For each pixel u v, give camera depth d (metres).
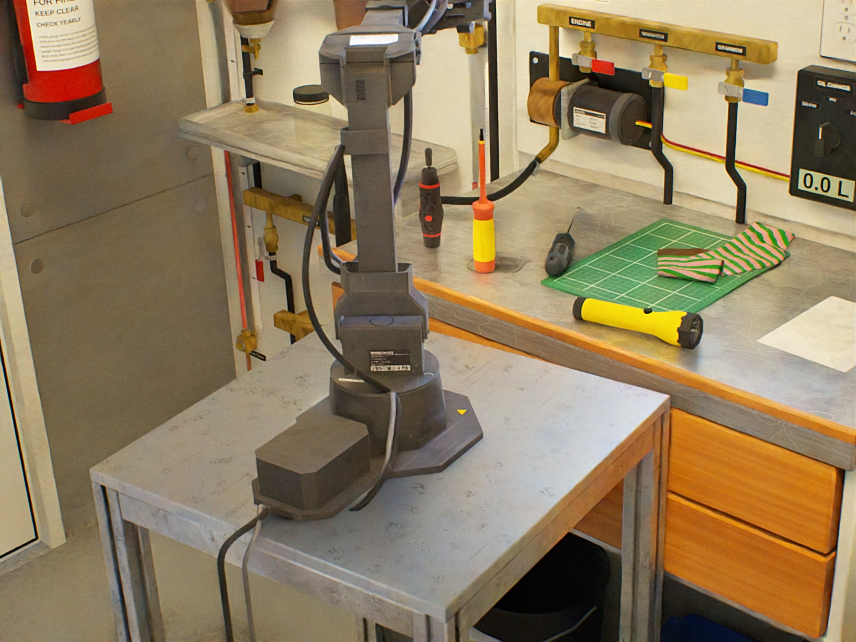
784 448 1.599
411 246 2.076
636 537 1.735
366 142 1.437
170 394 3.108
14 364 2.792
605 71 2.086
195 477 1.537
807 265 1.962
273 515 1.464
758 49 1.922
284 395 1.699
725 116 2.073
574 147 2.294
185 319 3.081
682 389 1.665
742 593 1.714
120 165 2.841
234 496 1.500
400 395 1.526
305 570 1.412
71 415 2.921
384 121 1.428
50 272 2.786
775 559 1.659
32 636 2.707
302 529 1.439
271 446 1.486
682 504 1.732
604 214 2.163
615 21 2.072
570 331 1.769
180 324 3.075
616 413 1.629
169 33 2.840
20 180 2.677
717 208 2.155
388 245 1.495
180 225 2.999
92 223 2.829
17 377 2.803
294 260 2.922
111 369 2.967
